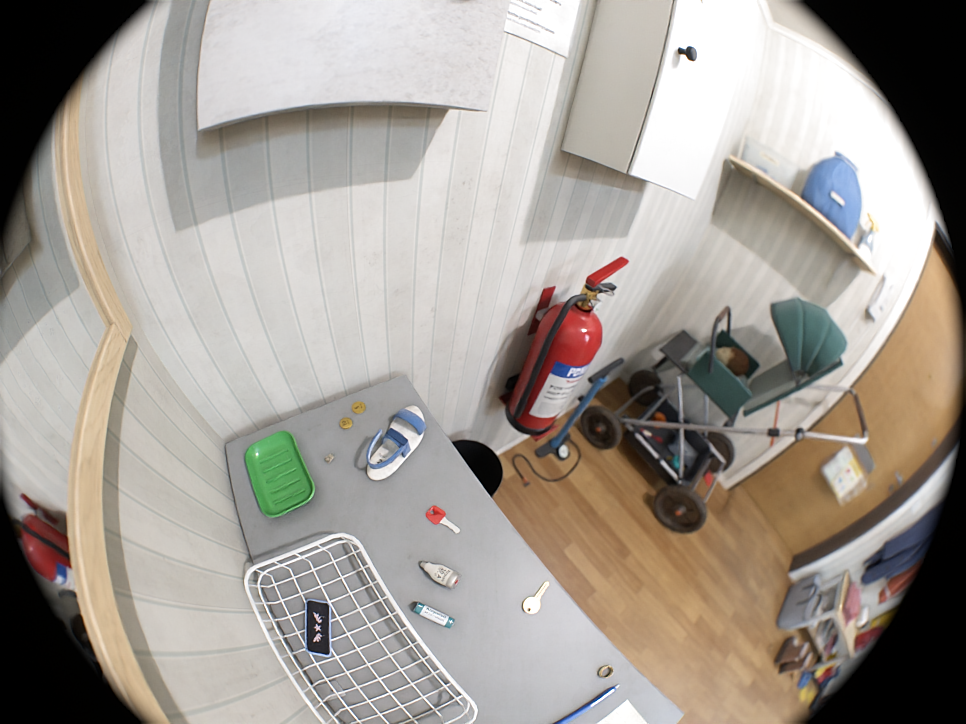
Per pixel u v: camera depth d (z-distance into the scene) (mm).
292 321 346
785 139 519
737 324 1120
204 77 72
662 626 802
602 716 165
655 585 955
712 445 1331
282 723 77
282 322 337
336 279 348
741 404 828
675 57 180
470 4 122
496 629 267
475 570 321
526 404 749
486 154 336
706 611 818
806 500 898
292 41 92
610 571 1014
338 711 145
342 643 222
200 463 268
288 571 268
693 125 301
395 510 361
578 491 1284
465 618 274
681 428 1045
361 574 292
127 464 120
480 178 361
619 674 214
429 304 479
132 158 91
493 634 262
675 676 591
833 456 746
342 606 257
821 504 789
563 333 581
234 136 159
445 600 288
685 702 455
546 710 182
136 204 124
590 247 633
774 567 913
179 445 230
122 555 67
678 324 1422
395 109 234
